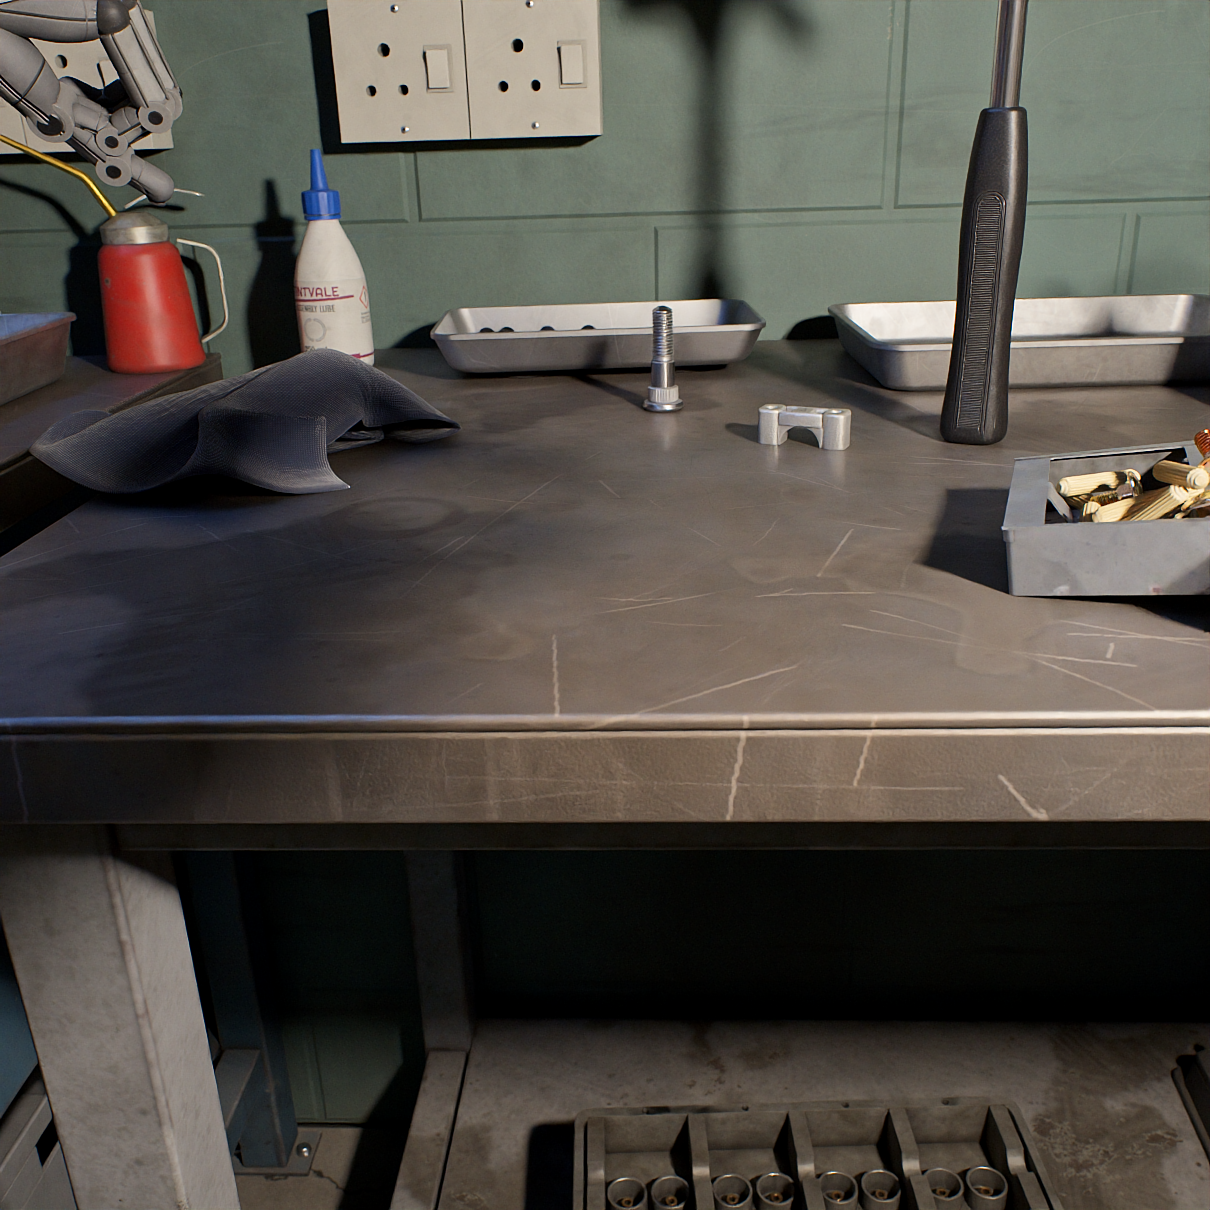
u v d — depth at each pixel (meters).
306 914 1.273
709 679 0.389
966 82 0.944
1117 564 0.429
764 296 1.012
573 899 1.251
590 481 0.617
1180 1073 1.168
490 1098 1.174
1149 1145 1.097
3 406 0.846
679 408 0.765
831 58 0.941
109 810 0.388
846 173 0.973
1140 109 0.946
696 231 0.994
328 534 0.546
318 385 0.665
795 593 0.459
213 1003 1.234
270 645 0.426
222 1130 0.551
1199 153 0.956
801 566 0.487
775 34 0.936
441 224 1.003
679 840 0.435
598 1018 1.308
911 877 1.223
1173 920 1.229
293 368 0.672
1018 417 0.723
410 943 1.281
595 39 0.903
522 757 0.374
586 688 0.385
